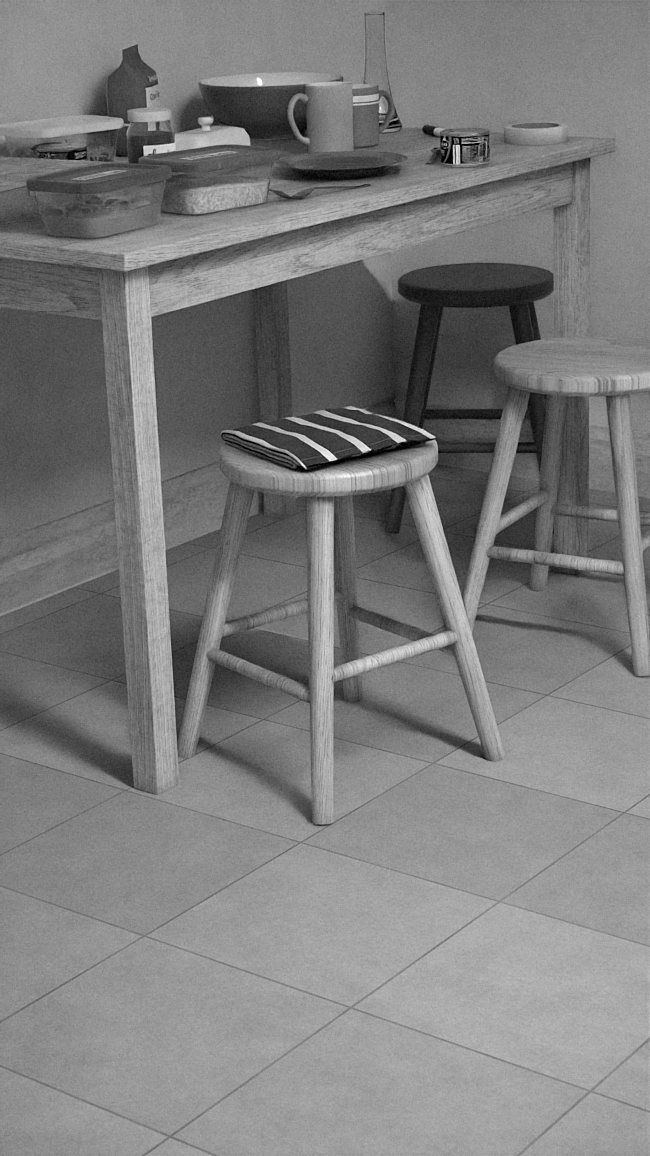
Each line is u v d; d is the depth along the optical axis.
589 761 2.945
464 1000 2.340
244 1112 2.144
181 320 3.881
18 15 3.439
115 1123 2.134
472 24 4.106
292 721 3.121
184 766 2.978
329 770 2.772
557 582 3.677
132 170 2.811
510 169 3.273
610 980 2.370
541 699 3.168
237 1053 2.252
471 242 4.243
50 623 3.567
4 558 3.599
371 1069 2.212
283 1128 2.115
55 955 2.470
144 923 2.537
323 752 2.766
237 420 4.058
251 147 2.979
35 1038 2.295
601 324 4.114
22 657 3.416
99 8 3.583
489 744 2.949
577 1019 2.293
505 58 4.082
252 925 2.523
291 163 3.229
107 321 2.702
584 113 4.012
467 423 4.353
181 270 2.759
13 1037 2.299
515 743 3.014
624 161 3.989
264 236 2.823
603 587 3.643
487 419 4.321
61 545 3.702
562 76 4.019
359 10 4.152
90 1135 2.115
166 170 2.791
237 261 2.846
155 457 2.766
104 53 3.610
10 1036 2.301
